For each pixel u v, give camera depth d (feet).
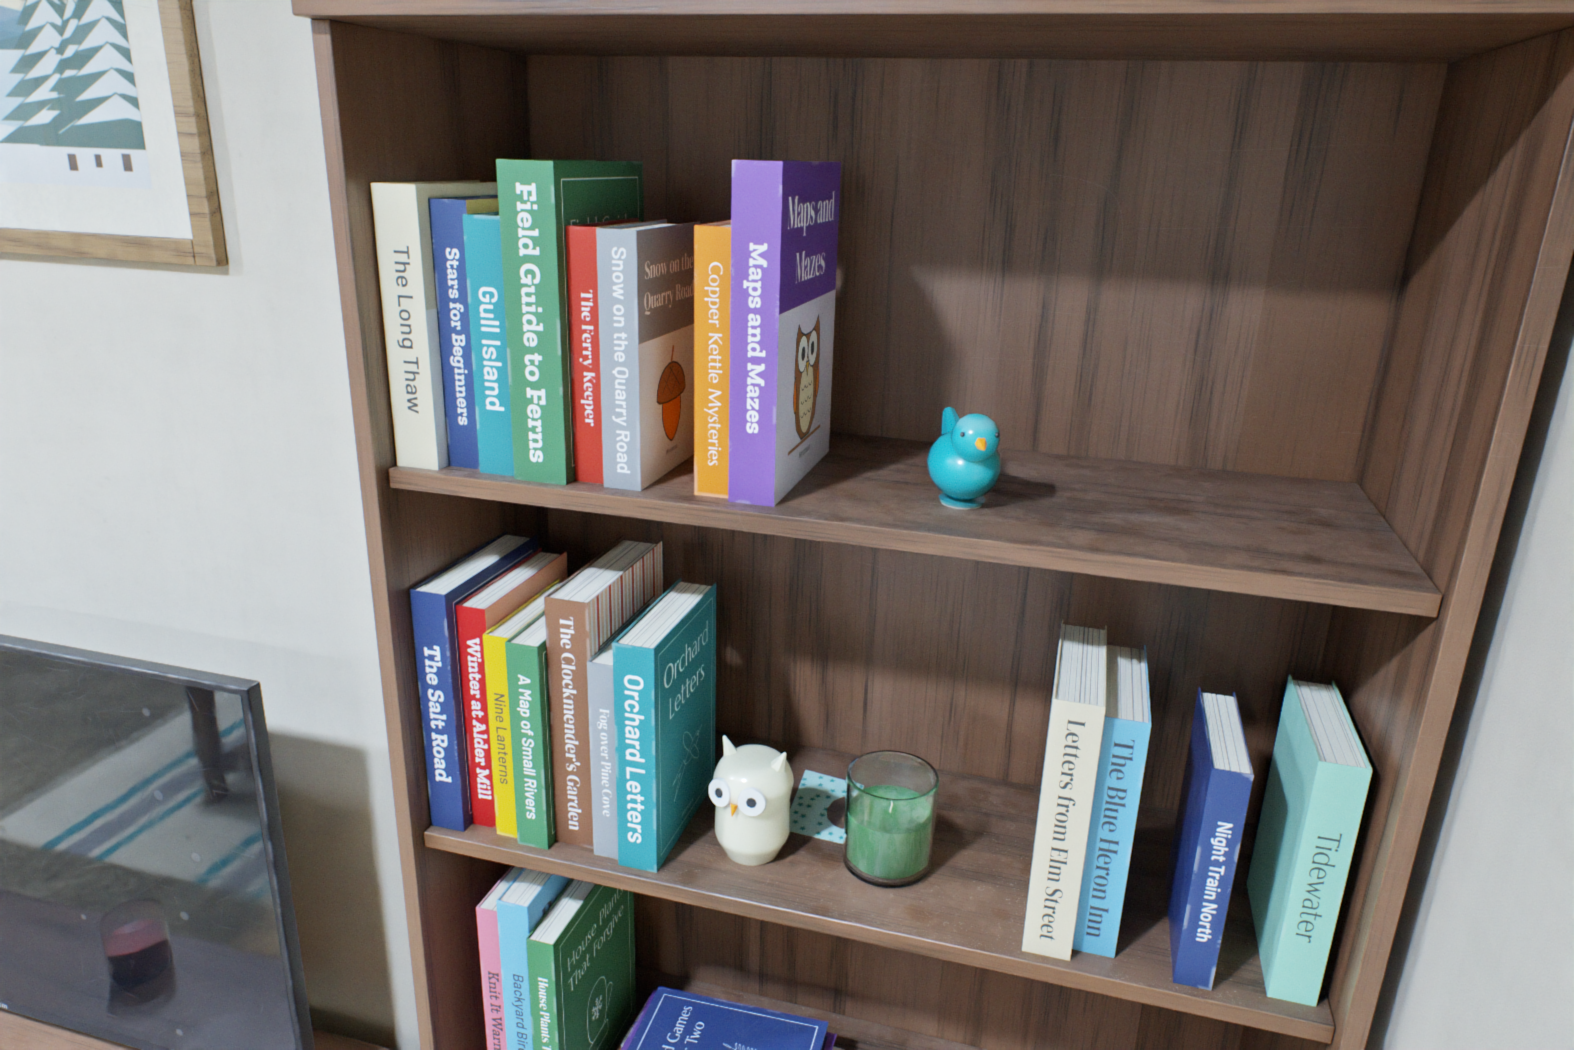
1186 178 2.877
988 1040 3.933
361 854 4.623
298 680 4.411
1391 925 2.420
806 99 3.083
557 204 2.541
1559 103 1.940
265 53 3.581
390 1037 4.939
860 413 3.329
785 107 3.106
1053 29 2.218
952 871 3.114
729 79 3.125
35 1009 4.567
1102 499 2.776
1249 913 2.978
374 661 4.268
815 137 3.109
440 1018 3.451
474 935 3.602
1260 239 2.874
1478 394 2.165
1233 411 3.027
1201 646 3.261
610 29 2.480
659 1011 3.747
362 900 4.710
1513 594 2.173
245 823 3.851
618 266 2.556
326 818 4.614
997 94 2.941
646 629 2.974
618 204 2.857
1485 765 2.208
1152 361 3.045
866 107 3.045
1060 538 2.480
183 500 4.282
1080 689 2.642
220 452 4.155
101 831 4.084
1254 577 2.313
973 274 3.106
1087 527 2.560
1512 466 2.065
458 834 3.211
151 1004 4.331
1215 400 3.031
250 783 3.781
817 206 2.703
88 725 3.919
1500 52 2.280
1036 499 2.759
